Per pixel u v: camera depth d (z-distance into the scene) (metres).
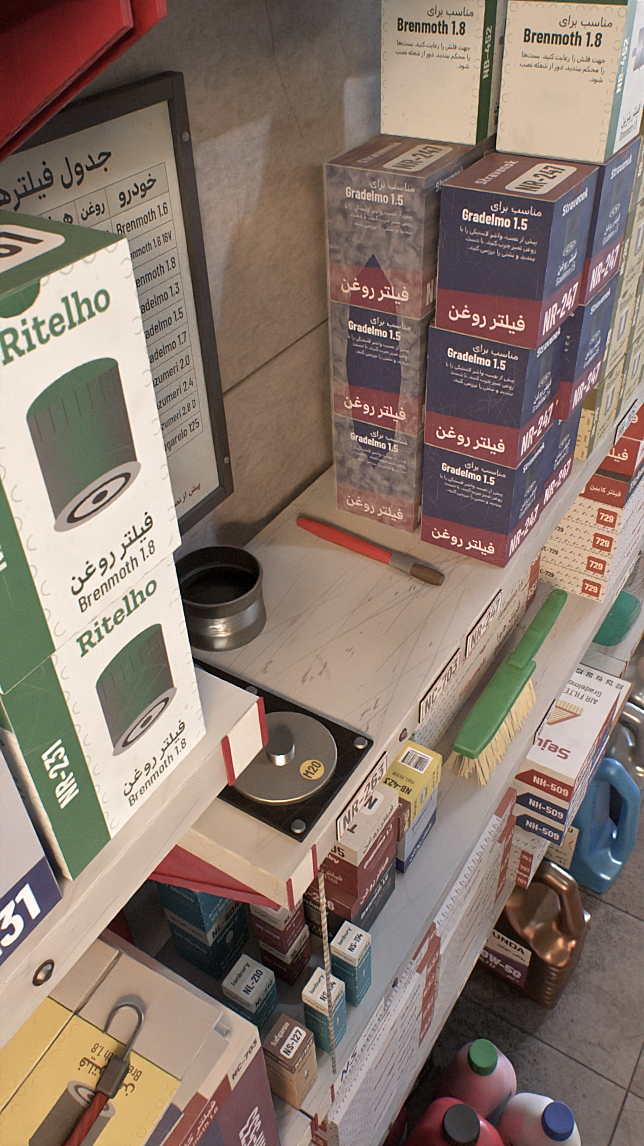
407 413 0.682
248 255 0.671
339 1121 0.867
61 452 0.251
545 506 0.771
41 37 0.253
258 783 0.553
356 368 0.684
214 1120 0.554
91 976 0.576
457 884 1.052
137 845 0.356
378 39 0.724
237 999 0.769
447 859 0.920
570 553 1.186
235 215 0.643
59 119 0.473
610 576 1.184
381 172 0.581
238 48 0.590
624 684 1.575
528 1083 1.379
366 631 0.665
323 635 0.664
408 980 0.960
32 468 0.244
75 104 0.484
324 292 0.779
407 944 0.852
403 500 0.735
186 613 0.643
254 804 0.546
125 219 0.543
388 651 0.648
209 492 0.714
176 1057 0.536
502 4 0.579
